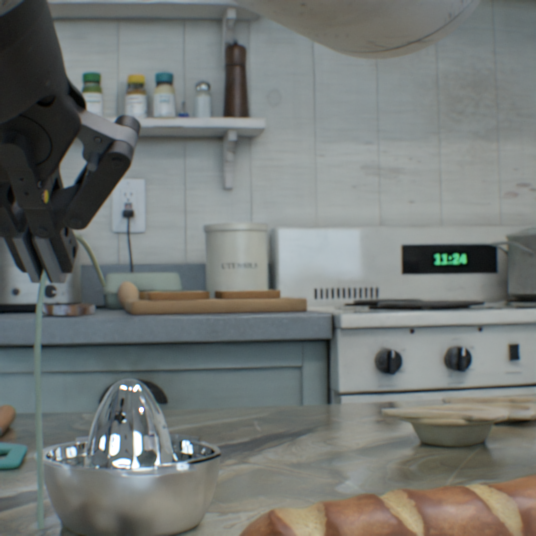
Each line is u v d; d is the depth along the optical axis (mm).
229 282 1776
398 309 1622
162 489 585
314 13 312
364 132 2087
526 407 1113
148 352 1427
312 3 301
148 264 1989
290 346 1461
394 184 2095
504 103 2140
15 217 445
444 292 2035
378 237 2014
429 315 1420
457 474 783
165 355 1431
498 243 1890
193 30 2032
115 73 2004
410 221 2099
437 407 990
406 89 2104
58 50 382
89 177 417
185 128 1917
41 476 458
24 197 420
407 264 2022
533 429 1004
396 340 1428
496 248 2054
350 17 320
